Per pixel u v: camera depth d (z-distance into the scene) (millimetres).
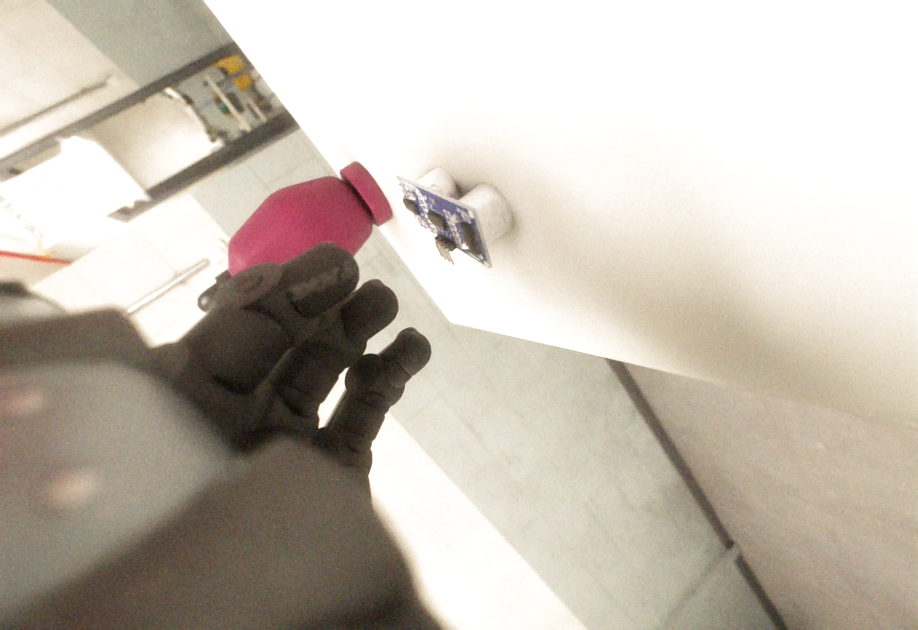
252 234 156
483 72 59
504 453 1492
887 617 1300
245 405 60
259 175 1113
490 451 1469
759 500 1482
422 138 96
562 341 113
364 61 93
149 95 1856
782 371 50
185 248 1065
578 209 63
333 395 1243
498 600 1544
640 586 1828
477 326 212
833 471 1027
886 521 991
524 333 142
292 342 71
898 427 780
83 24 1411
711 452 1540
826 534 1261
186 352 52
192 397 50
